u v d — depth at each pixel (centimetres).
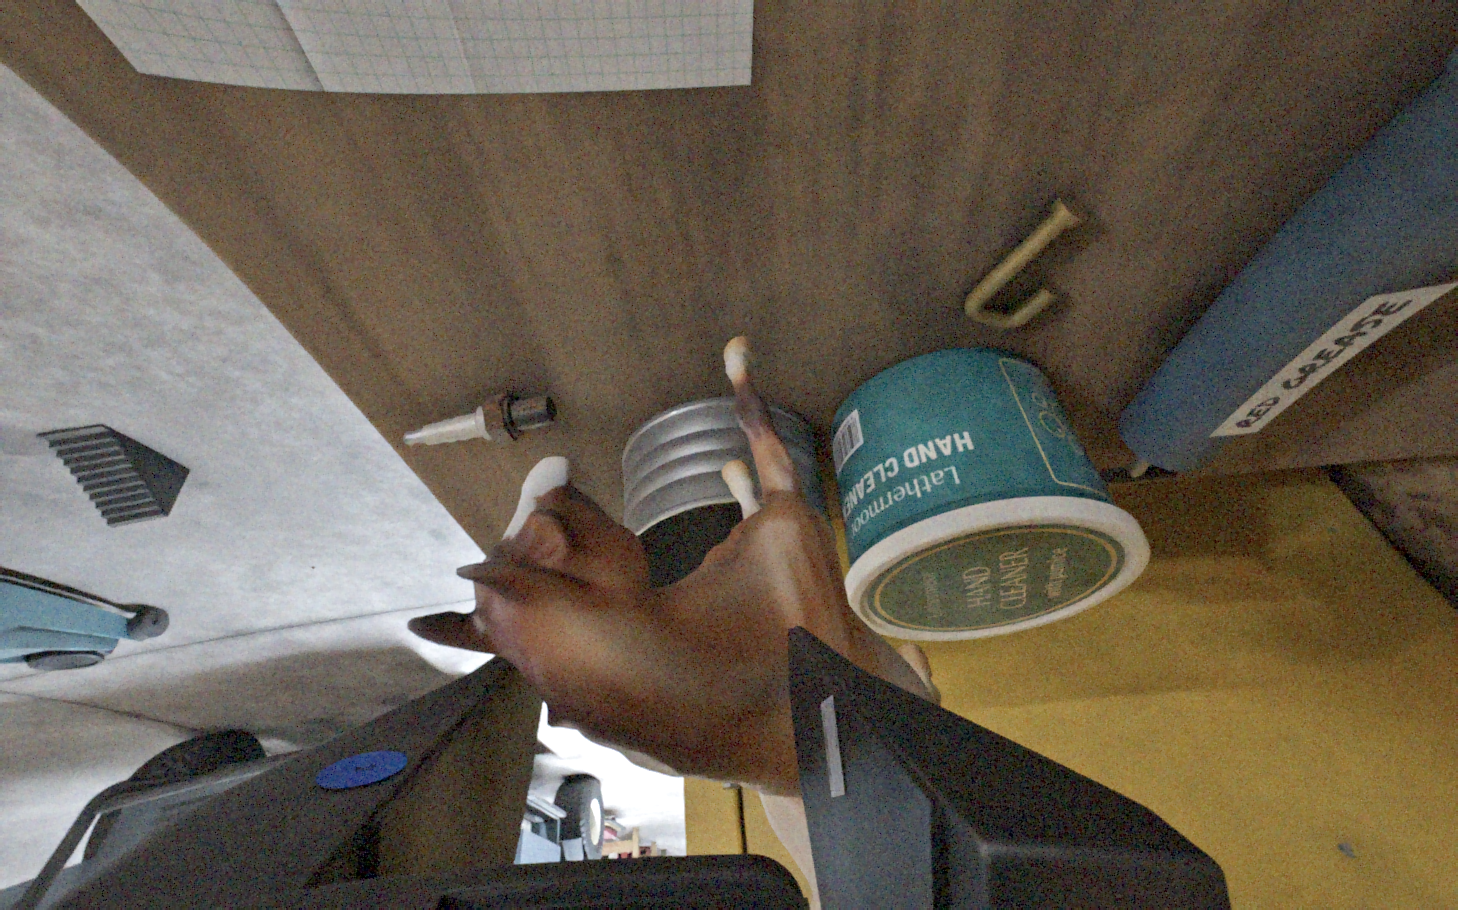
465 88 23.1
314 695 301.8
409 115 23.7
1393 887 46.8
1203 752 50.1
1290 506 58.8
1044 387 34.4
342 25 21.7
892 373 34.9
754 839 49.6
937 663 54.6
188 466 178.0
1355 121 27.6
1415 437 44.0
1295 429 42.6
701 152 25.4
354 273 28.4
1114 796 8.0
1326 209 27.5
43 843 387.4
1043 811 7.6
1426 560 57.2
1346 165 27.5
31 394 157.0
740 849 49.5
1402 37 25.8
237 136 24.2
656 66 23.0
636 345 32.7
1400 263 26.9
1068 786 8.1
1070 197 28.2
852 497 34.3
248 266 27.9
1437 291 28.0
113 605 226.2
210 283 136.7
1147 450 36.8
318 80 22.8
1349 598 54.8
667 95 23.8
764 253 29.1
